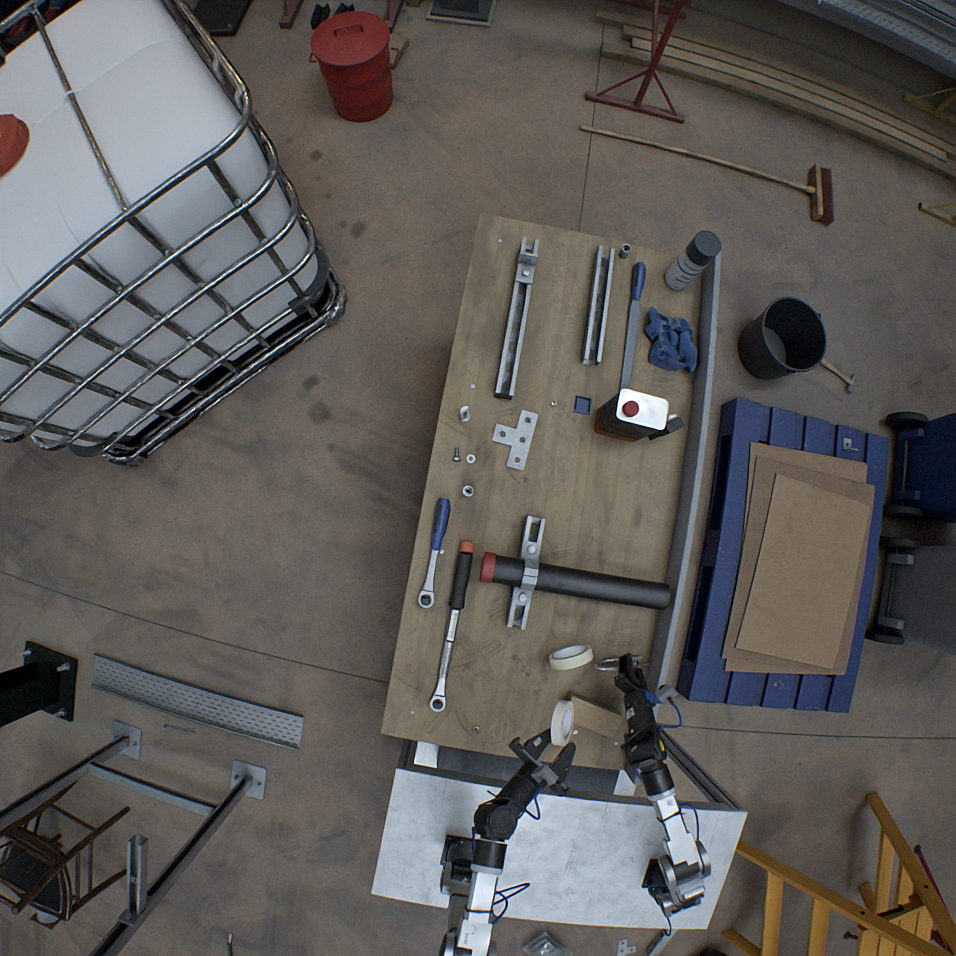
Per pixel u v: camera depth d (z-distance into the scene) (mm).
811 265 2235
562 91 2303
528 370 1290
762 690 1961
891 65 2225
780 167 2279
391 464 2156
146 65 1081
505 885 1175
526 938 1987
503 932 1990
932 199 2281
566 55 2324
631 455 1274
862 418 2176
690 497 1196
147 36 1096
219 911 1990
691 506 1185
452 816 1191
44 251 1061
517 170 2263
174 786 2041
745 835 2023
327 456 2158
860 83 2340
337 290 2102
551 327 1299
